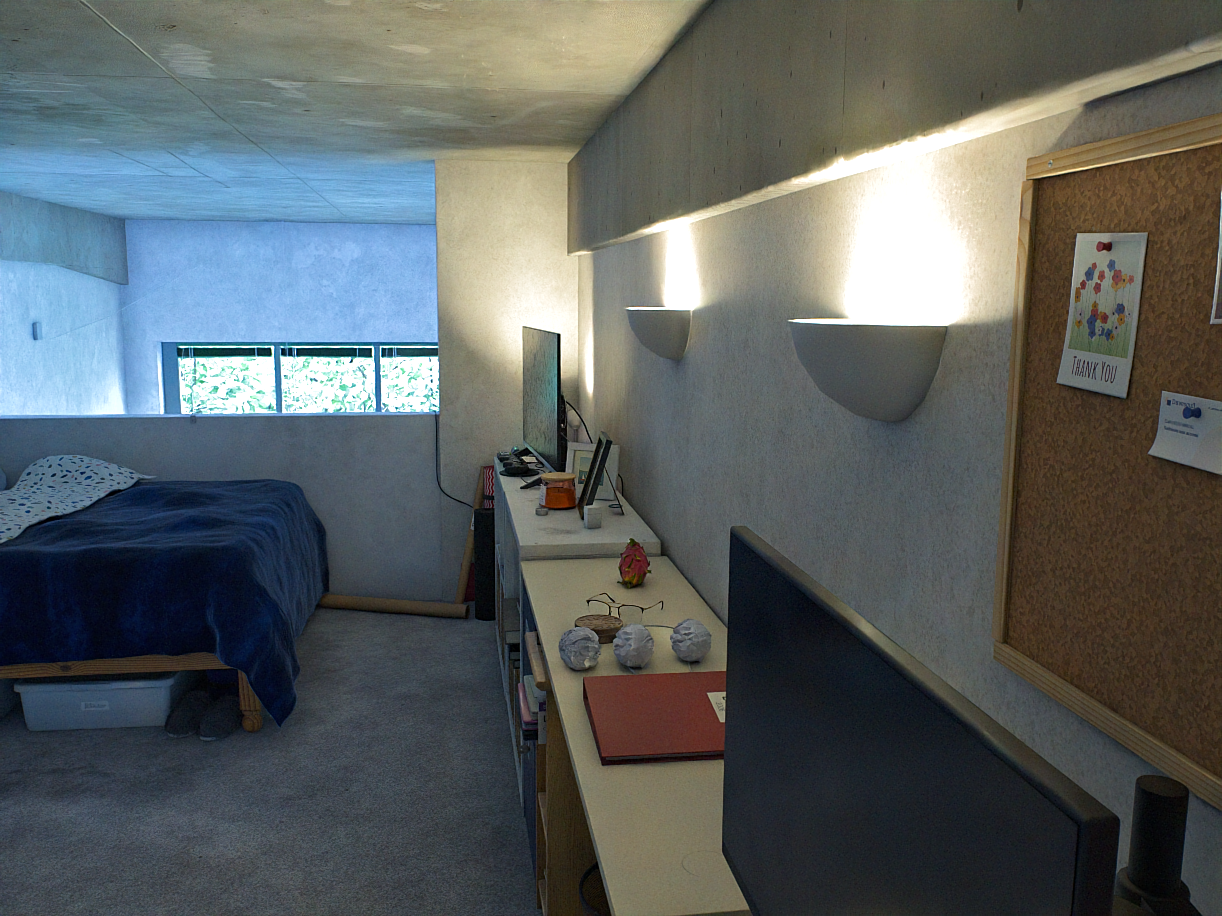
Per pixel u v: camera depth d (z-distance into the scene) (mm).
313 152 4353
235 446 4640
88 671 3279
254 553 3448
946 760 529
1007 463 1071
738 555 909
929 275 1273
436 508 4820
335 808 2899
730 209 2133
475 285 4662
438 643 4275
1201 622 805
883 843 609
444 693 3740
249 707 3368
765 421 1946
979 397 1157
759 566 847
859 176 1484
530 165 4619
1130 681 891
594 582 2550
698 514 2487
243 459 4654
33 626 3210
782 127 1665
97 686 3357
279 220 8449
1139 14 806
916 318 1310
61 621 3216
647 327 2572
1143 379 868
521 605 2784
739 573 907
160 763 3167
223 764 3163
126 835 2746
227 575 3296
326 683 3827
